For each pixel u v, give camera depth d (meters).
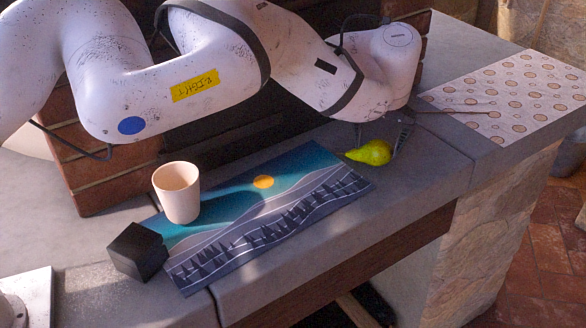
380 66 0.718
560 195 2.336
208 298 0.756
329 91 0.614
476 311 1.783
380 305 1.647
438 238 1.307
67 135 0.790
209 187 0.956
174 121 0.485
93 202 0.886
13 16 0.454
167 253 0.806
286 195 0.930
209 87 0.467
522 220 1.550
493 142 1.055
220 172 0.991
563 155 2.342
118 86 0.434
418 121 1.123
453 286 1.507
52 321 0.720
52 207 0.919
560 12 2.457
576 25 2.408
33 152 1.033
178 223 0.858
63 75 0.734
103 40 0.464
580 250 2.073
